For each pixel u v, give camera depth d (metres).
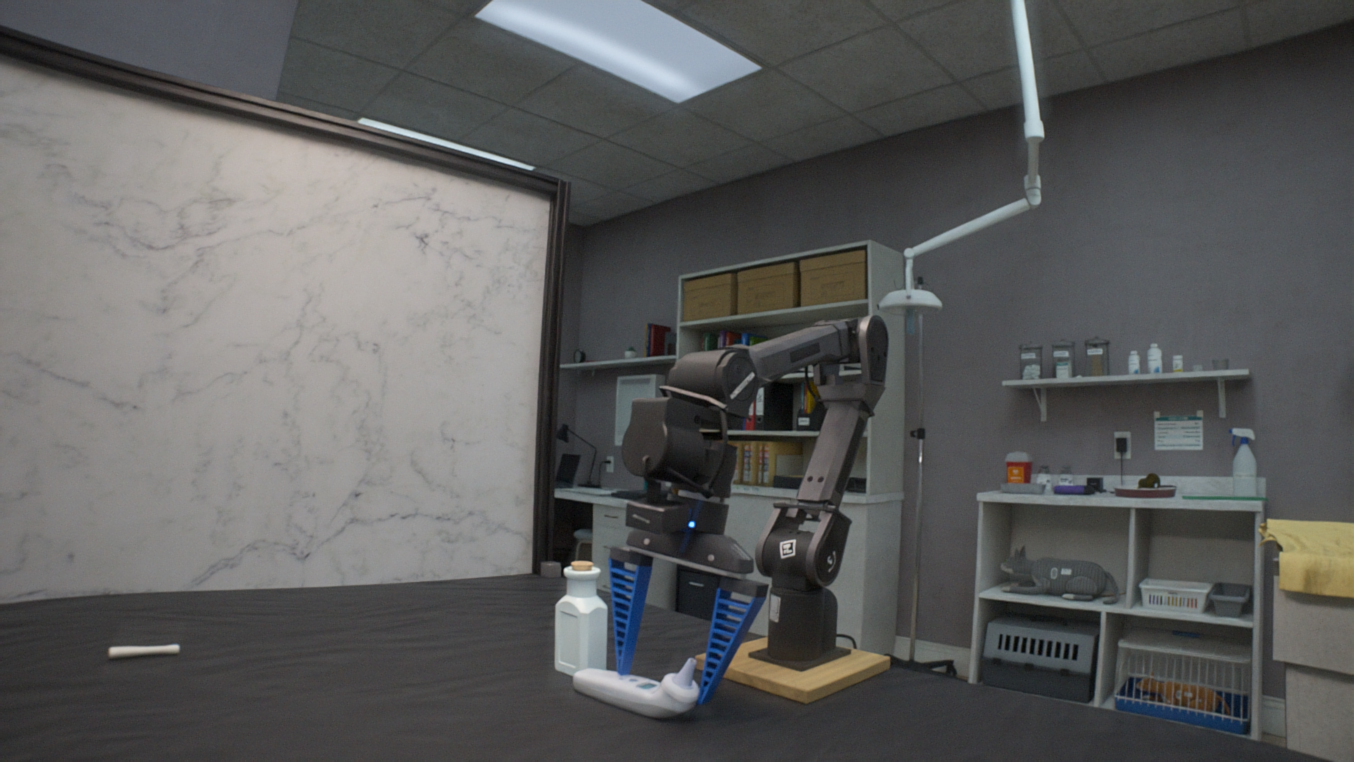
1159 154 2.713
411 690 0.658
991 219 2.674
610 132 3.837
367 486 1.126
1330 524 1.356
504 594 1.135
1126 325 2.784
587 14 2.673
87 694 0.528
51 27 1.510
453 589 1.139
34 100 0.798
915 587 3.041
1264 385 2.358
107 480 0.843
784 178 4.246
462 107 3.505
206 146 0.958
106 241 0.856
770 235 4.283
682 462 0.642
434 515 1.206
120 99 0.869
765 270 3.862
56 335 0.808
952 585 3.235
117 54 1.610
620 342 5.193
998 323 3.219
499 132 3.833
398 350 1.181
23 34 0.773
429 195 1.233
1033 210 3.132
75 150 0.829
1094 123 2.932
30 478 0.778
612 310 5.298
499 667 0.761
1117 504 2.399
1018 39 2.211
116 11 1.608
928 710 0.655
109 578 0.833
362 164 1.145
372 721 0.567
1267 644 2.242
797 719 0.643
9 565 0.757
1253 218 2.426
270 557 1.000
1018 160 3.199
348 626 0.854
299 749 0.489
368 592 1.054
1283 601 1.008
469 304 1.281
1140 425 2.702
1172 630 2.438
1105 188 2.886
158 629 0.720
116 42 1.608
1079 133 2.983
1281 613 1.008
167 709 0.519
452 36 2.806
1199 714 2.106
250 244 1.009
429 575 1.189
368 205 1.151
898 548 3.435
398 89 3.273
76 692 0.530
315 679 0.648
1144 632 2.522
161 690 0.555
